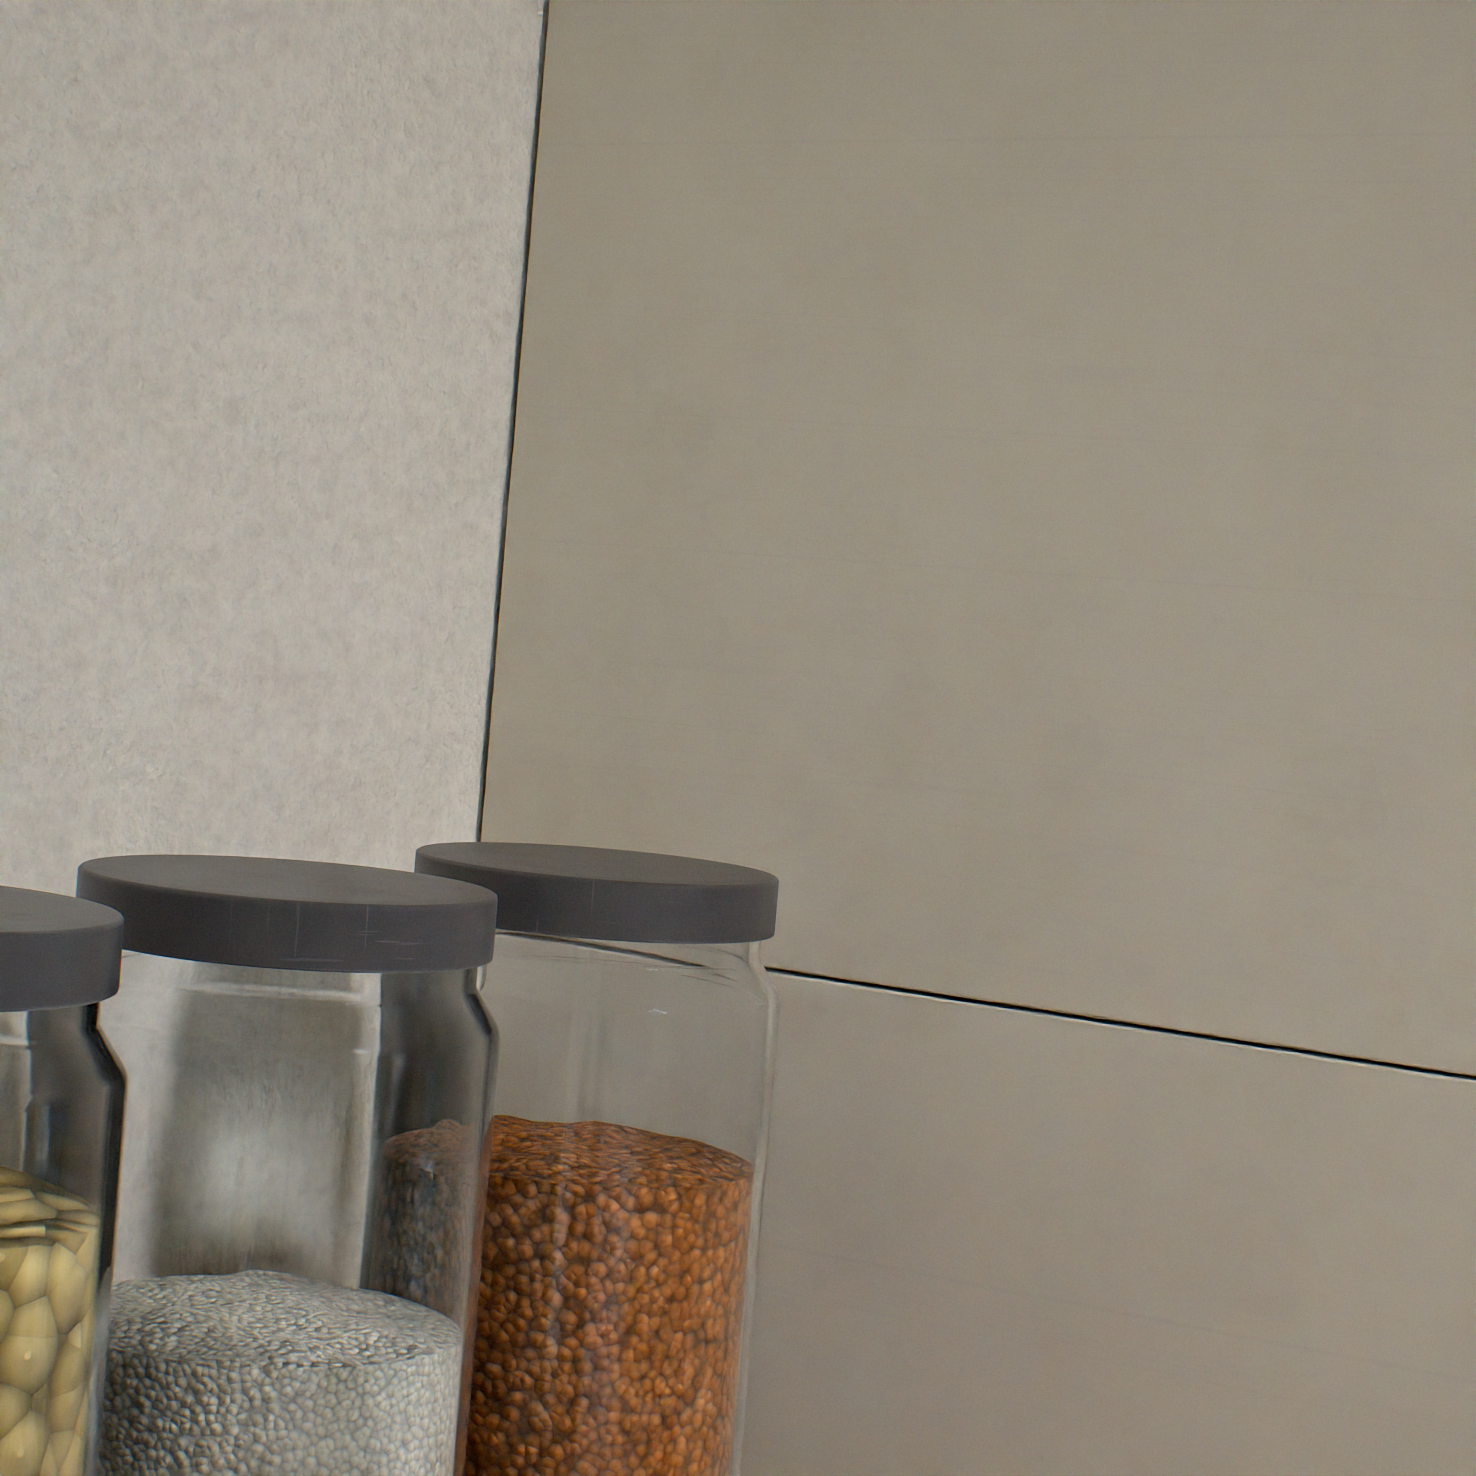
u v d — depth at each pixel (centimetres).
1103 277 86.6
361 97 89.0
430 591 93.8
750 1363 91.9
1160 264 85.8
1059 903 87.2
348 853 91.7
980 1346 88.3
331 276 88.6
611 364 94.4
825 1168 90.7
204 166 83.9
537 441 95.7
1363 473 83.0
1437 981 82.0
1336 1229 83.2
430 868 79.2
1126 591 86.3
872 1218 89.9
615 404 94.4
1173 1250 85.5
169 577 84.2
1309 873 83.7
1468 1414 81.5
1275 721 84.2
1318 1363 83.4
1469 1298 81.5
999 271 88.2
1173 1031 86.1
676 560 93.3
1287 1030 84.0
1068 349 87.1
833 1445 90.5
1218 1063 84.8
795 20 91.4
